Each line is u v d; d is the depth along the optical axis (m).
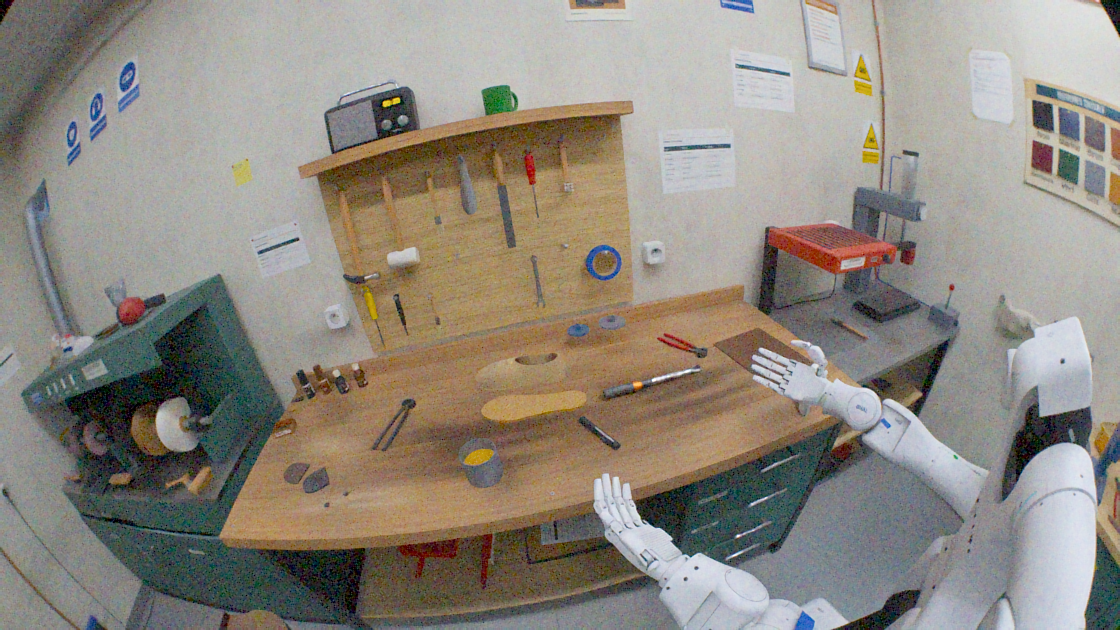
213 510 0.739
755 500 0.896
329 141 0.819
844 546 1.154
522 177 1.042
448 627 1.170
